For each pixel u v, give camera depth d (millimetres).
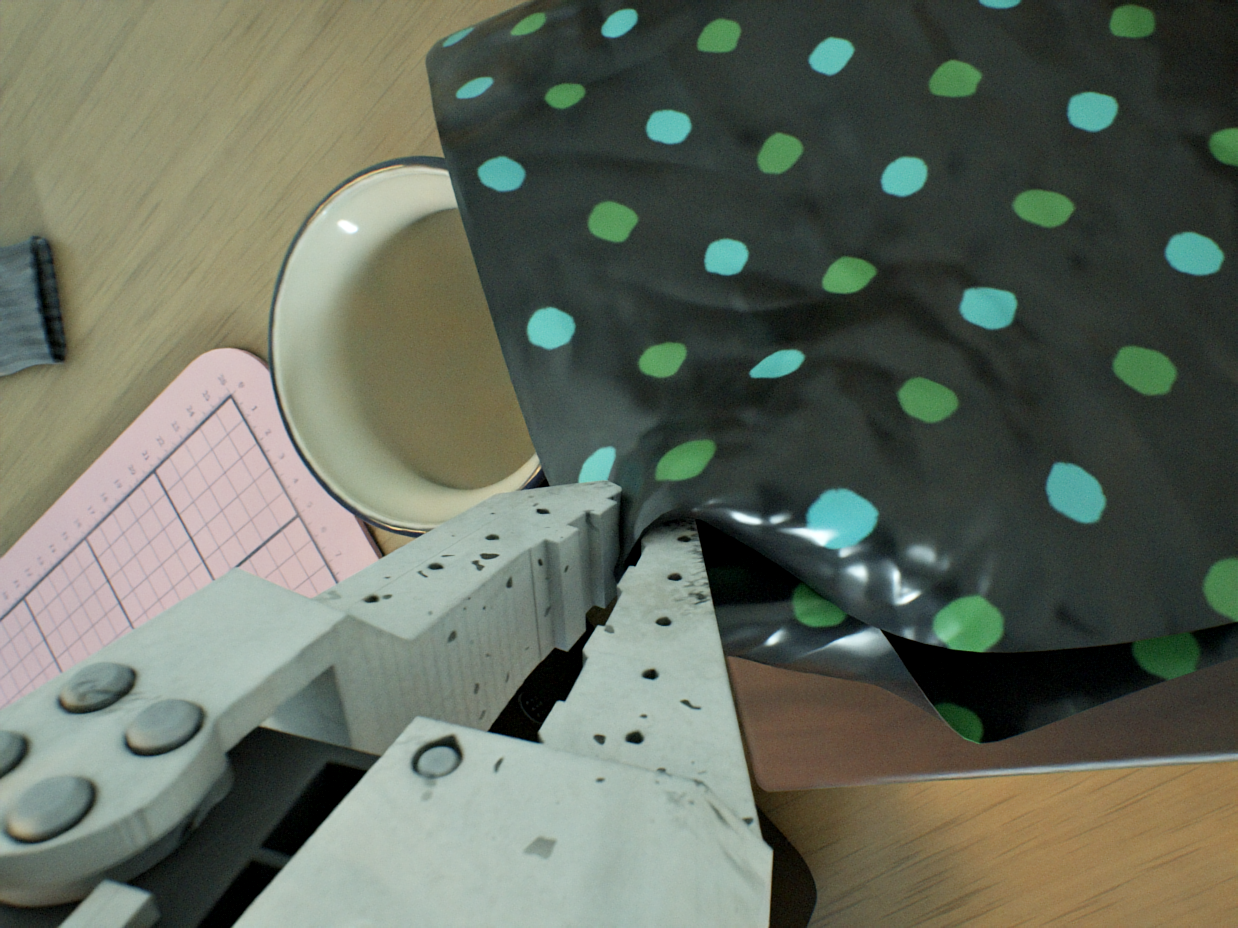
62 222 364
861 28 184
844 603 135
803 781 177
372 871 70
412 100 292
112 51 344
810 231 167
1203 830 222
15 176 372
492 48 214
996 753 162
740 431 131
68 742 78
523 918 66
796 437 128
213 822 80
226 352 331
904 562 127
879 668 143
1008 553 129
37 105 363
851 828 257
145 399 355
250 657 87
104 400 364
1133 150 160
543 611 130
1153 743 151
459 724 116
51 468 381
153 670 86
